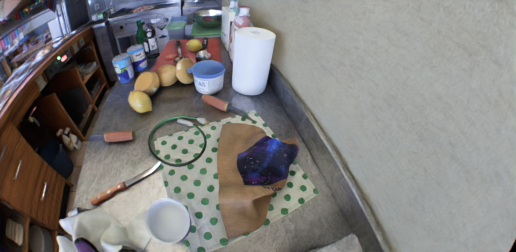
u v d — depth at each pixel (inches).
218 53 29.85
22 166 13.53
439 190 4.83
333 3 11.34
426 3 4.41
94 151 13.06
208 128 17.50
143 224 9.28
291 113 19.43
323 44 13.87
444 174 4.70
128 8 67.22
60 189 26.22
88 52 50.18
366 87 10.27
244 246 9.81
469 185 2.95
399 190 7.69
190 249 9.07
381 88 9.03
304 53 16.96
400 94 7.68
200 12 40.61
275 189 11.57
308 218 11.64
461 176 3.59
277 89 22.20
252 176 13.36
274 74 22.44
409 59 6.64
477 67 2.62
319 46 14.45
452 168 4.25
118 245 6.15
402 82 7.42
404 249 6.02
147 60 27.54
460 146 3.90
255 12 28.33
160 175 12.99
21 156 13.88
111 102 18.60
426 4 4.44
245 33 17.97
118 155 13.48
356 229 10.02
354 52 10.72
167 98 20.33
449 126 4.63
